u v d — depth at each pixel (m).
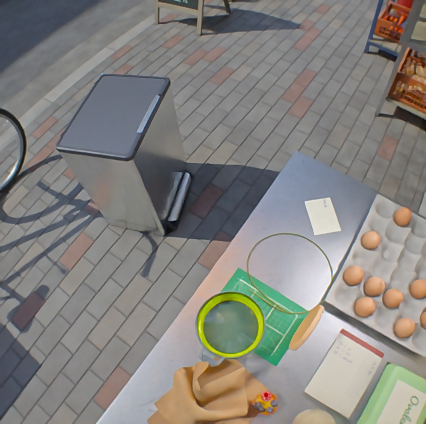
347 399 0.558
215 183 1.779
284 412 0.564
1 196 1.842
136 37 2.549
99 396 1.290
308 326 0.556
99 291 1.531
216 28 2.533
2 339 1.421
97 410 1.260
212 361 0.583
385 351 0.602
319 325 0.641
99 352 1.386
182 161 1.682
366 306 0.598
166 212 1.590
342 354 0.601
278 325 0.645
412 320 0.578
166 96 1.281
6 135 2.102
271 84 2.141
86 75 2.341
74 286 1.544
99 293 1.522
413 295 0.627
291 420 0.556
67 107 2.175
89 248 1.643
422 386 0.503
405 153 1.812
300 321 0.645
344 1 2.737
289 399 0.576
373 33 2.146
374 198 0.774
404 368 0.526
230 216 1.683
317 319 0.551
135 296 1.507
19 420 1.233
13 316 1.482
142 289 1.522
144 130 1.149
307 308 0.660
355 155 1.821
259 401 0.568
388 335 0.595
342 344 0.611
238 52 2.342
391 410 0.489
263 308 0.664
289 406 0.569
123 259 1.600
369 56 2.280
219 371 0.609
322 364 0.596
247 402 0.577
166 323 1.440
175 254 1.598
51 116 2.152
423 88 1.794
